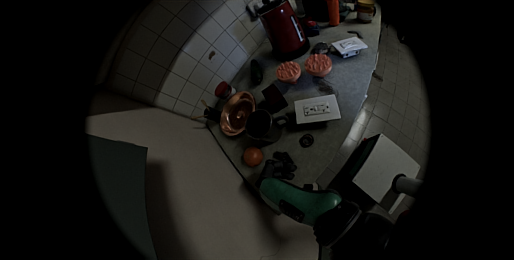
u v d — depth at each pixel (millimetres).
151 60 226
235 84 508
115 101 153
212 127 520
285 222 239
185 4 170
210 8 238
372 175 432
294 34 256
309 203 93
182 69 340
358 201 582
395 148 360
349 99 211
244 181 342
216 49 386
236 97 429
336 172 800
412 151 341
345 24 233
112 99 144
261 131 331
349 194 659
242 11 320
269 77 389
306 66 248
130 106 208
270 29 253
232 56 461
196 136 404
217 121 476
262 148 325
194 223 120
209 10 242
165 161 193
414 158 310
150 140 200
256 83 420
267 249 134
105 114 102
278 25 230
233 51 446
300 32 255
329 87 250
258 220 208
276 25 231
